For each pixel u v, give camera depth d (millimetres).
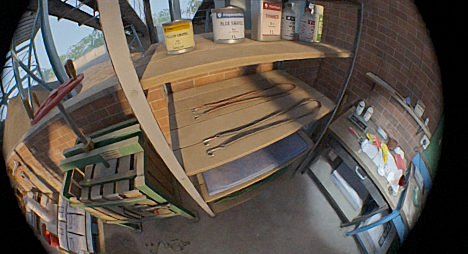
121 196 469
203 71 263
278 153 957
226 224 1043
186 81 936
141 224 978
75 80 324
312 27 463
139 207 554
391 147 518
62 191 311
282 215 1043
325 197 1069
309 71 1388
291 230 894
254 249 810
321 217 905
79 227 541
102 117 794
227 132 609
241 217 1090
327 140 952
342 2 373
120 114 856
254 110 719
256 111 711
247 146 541
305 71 1359
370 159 570
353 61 489
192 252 806
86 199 382
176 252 789
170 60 306
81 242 395
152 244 819
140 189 473
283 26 478
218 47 372
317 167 1209
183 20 303
